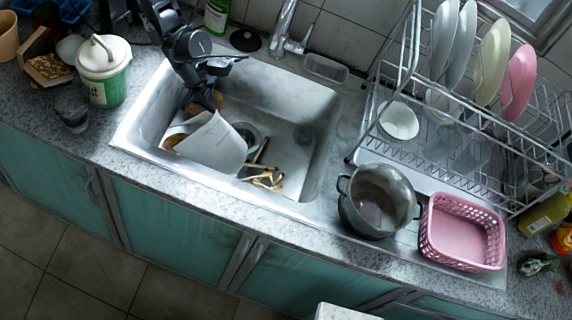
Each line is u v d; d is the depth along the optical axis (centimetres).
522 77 75.5
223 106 123.1
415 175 105.0
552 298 98.1
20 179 122.7
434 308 104.7
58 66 86.3
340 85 114.6
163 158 88.6
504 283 96.0
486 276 95.6
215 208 86.5
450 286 91.8
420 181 104.5
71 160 92.4
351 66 119.6
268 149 119.7
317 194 95.9
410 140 100.3
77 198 115.1
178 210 96.0
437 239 96.7
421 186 103.8
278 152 120.1
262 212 89.1
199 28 111.7
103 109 90.7
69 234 150.9
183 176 88.2
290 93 118.2
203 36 77.0
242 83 119.9
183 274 146.4
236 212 87.4
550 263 98.4
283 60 113.6
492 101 112.9
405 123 99.5
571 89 97.9
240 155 108.5
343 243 90.5
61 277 141.0
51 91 88.9
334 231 90.9
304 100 119.0
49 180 111.2
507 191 107.3
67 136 84.6
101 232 137.7
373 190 98.9
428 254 93.8
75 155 84.0
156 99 96.3
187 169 89.0
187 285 155.7
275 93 119.7
